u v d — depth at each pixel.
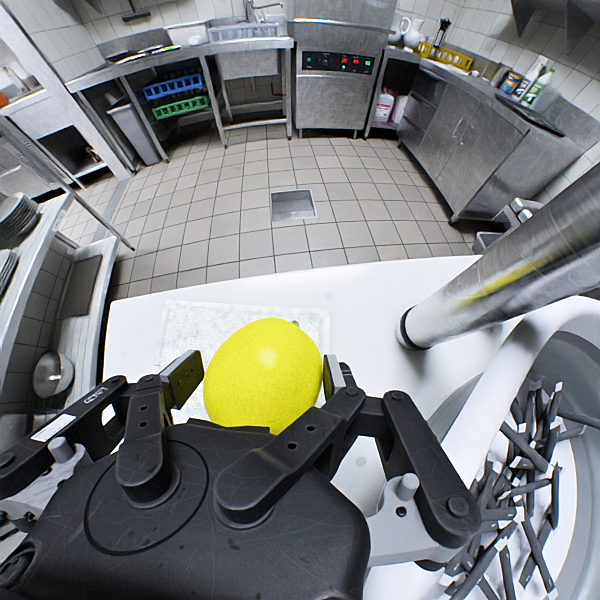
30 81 0.758
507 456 0.136
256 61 0.993
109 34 0.765
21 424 0.454
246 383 0.100
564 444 0.131
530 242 0.055
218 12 0.869
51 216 0.550
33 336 0.632
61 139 1.099
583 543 0.081
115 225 1.259
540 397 0.141
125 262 1.136
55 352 0.620
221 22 0.931
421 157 1.415
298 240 1.237
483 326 0.096
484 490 0.107
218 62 0.941
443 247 1.300
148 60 0.749
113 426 0.063
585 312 0.079
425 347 0.163
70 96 0.725
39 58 0.501
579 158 0.662
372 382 0.174
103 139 1.069
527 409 0.144
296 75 1.100
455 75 0.800
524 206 0.224
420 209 1.421
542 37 0.572
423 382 0.174
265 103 1.676
